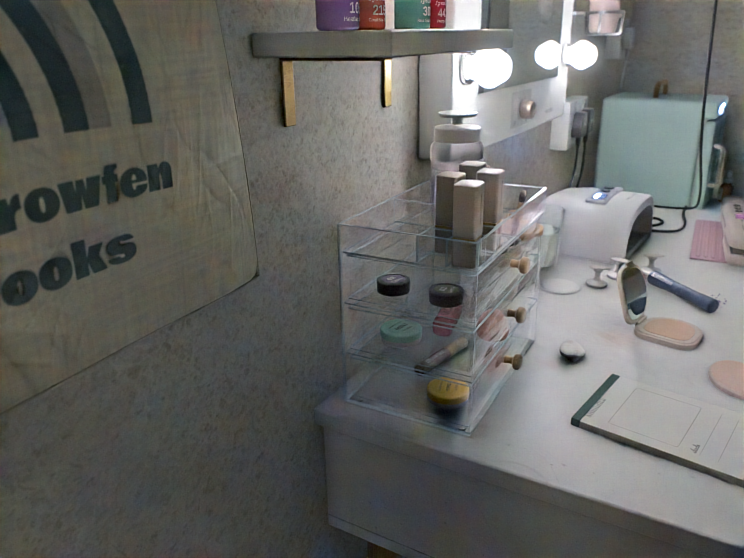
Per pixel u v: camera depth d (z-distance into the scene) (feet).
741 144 5.662
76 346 1.173
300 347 2.032
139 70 1.157
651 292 2.940
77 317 1.158
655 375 2.232
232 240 1.503
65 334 1.143
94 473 1.410
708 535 1.522
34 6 0.983
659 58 5.775
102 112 1.111
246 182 1.540
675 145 4.573
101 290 1.194
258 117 1.676
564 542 1.781
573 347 2.342
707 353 2.376
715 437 1.844
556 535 1.787
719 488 1.674
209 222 1.413
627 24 5.019
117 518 1.491
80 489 1.385
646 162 4.719
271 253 1.822
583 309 2.775
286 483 2.098
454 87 2.352
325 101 1.921
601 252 3.318
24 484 1.264
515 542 1.871
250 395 1.851
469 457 1.823
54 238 1.080
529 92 3.113
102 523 1.454
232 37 1.545
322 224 2.021
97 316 1.200
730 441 1.825
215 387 1.712
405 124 2.383
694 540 1.541
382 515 2.125
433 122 2.422
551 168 4.255
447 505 1.961
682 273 3.162
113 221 1.184
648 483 1.700
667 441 1.832
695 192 4.599
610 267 3.261
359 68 2.050
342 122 2.019
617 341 2.483
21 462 1.250
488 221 1.854
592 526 1.716
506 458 1.814
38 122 1.018
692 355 2.364
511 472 1.760
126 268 1.239
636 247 3.498
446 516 1.978
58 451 1.320
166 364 1.543
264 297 1.829
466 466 1.831
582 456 1.815
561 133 4.050
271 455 1.995
